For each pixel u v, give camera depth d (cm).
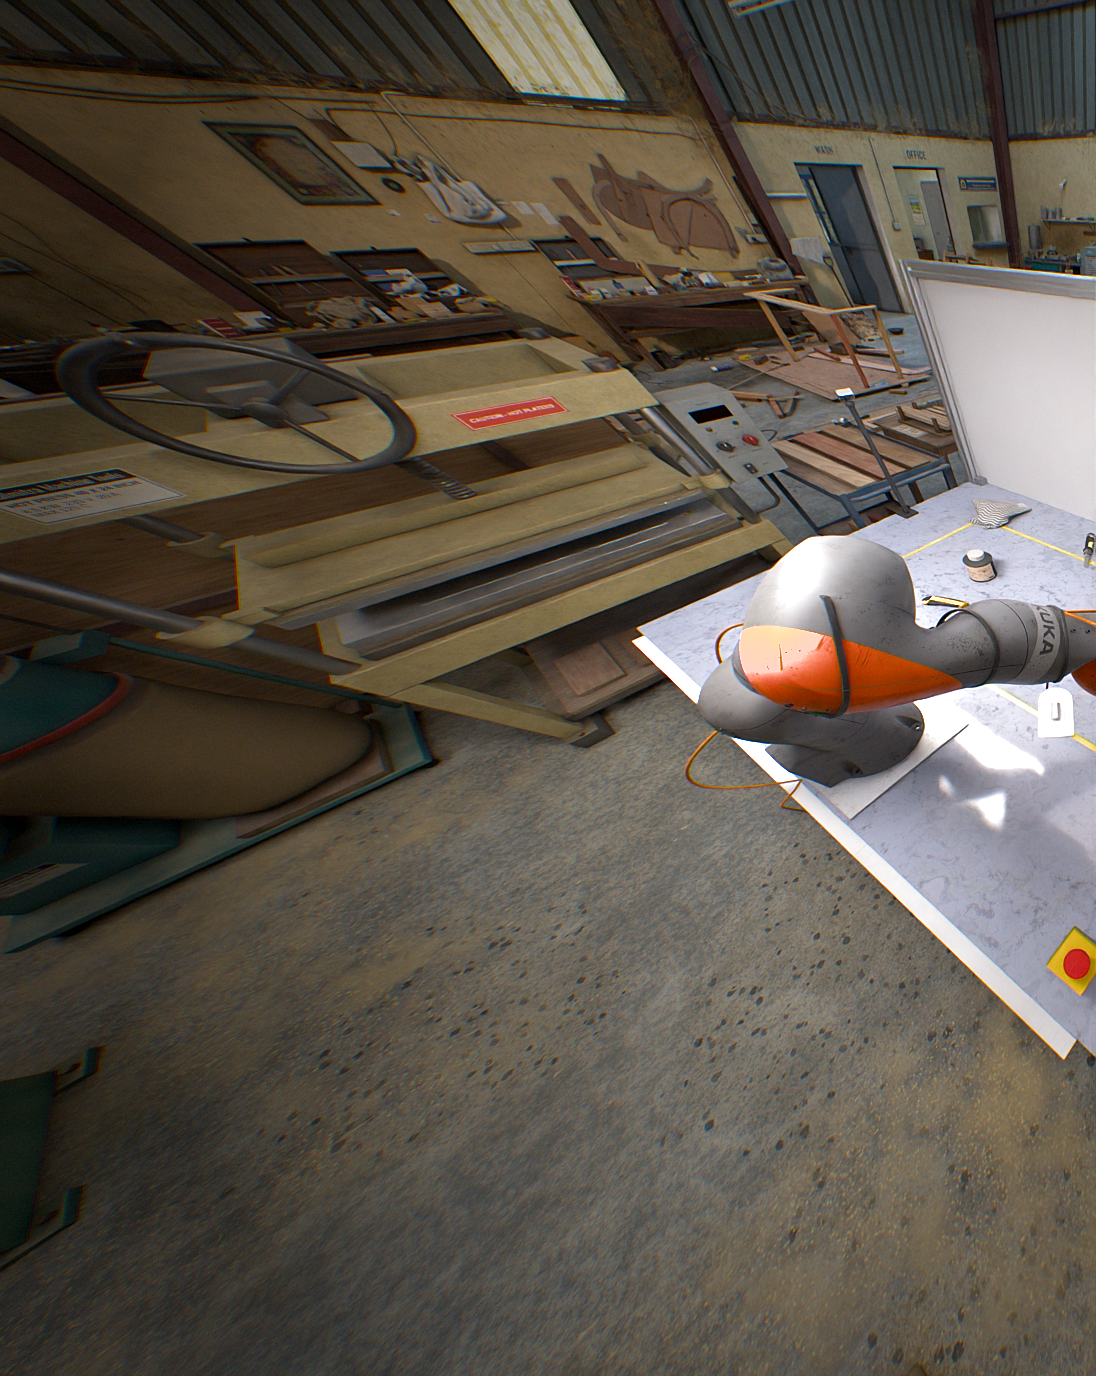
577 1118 104.4
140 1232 92.8
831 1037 114.6
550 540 134.3
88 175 312.2
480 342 413.9
